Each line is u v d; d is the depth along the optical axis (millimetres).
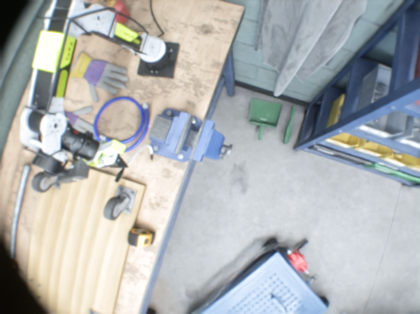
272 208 1633
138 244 676
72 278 702
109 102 799
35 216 731
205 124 645
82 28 398
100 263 711
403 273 1559
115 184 747
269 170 1670
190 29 848
